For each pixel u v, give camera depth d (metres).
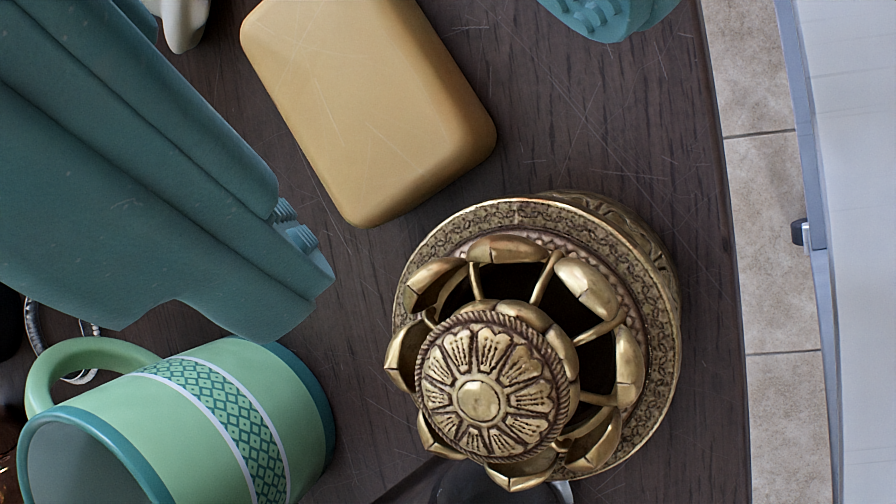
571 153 0.263
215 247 0.055
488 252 0.203
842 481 0.251
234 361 0.302
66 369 0.308
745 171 0.970
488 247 0.203
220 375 0.289
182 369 0.285
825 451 1.002
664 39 0.241
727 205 0.248
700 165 0.246
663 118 0.248
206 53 0.315
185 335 0.356
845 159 0.229
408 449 0.318
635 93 0.249
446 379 0.198
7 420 0.419
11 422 0.421
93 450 0.295
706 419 0.264
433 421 0.210
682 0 0.236
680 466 0.272
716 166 0.245
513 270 0.245
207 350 0.308
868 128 0.224
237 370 0.297
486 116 0.263
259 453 0.276
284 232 0.066
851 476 0.249
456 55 0.271
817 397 0.992
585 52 0.253
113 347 0.324
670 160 0.250
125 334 0.374
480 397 0.195
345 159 0.262
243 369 0.300
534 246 0.206
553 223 0.218
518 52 0.262
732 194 0.984
